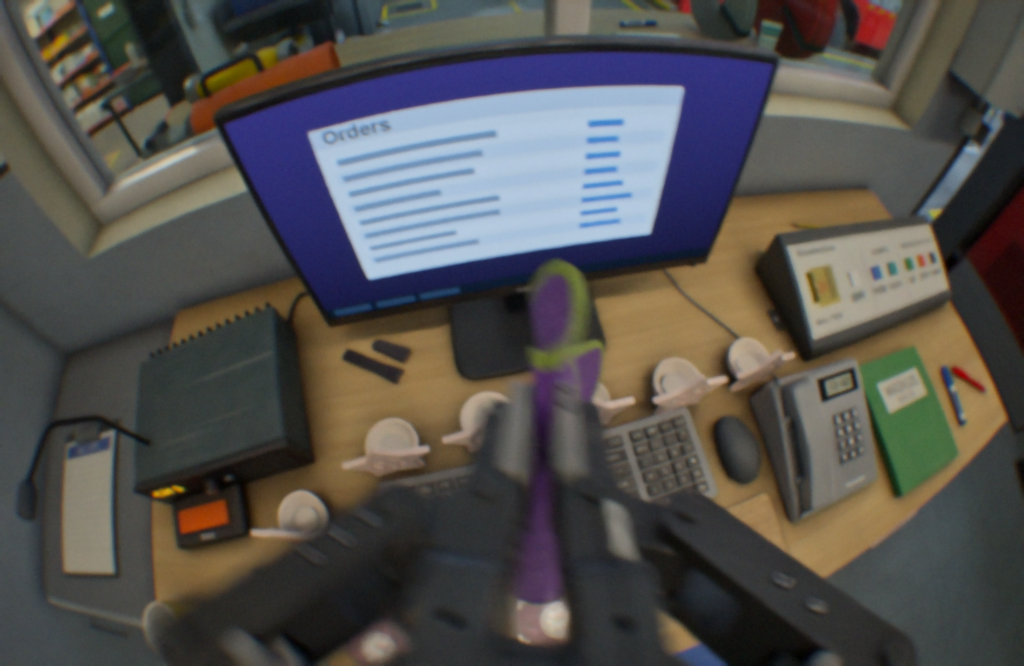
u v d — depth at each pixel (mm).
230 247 608
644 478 506
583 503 73
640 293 678
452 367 612
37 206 350
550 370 103
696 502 70
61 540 414
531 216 439
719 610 66
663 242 514
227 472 454
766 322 647
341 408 578
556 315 130
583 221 460
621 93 335
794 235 613
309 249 406
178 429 457
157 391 485
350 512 69
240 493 485
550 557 201
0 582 234
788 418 488
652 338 634
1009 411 1177
